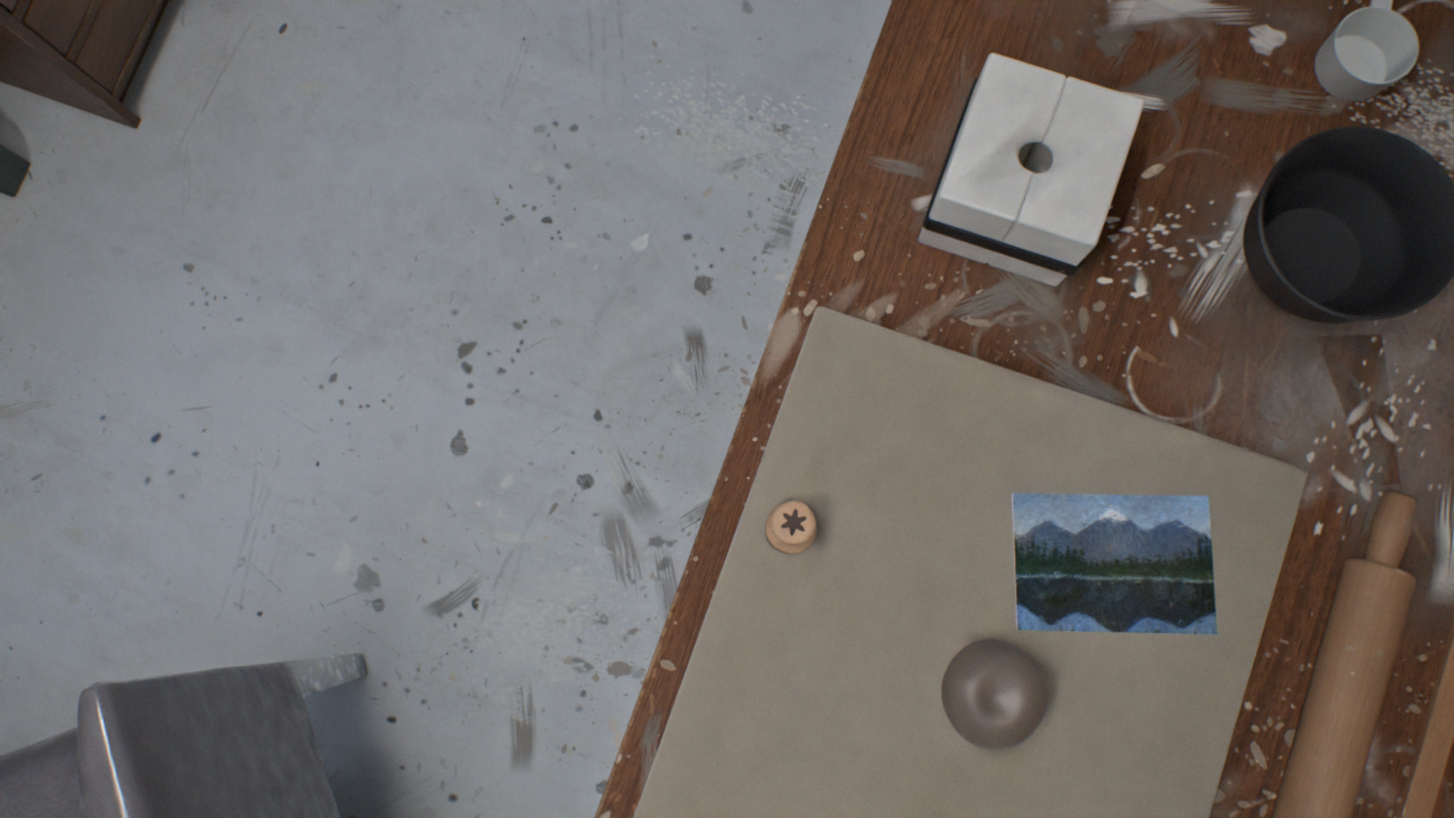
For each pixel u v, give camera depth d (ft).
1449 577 3.136
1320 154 3.115
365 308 6.070
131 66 6.048
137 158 6.235
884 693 3.038
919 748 3.014
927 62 3.408
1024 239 3.033
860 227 3.337
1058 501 3.094
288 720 4.551
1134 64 3.386
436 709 5.742
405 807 5.675
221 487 5.947
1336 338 3.245
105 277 6.139
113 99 5.999
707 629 3.077
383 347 6.035
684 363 5.973
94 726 3.434
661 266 6.057
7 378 6.070
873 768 3.010
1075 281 3.293
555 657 5.762
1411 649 3.111
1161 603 3.045
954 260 3.313
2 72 6.081
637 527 5.849
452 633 5.796
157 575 5.888
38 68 5.713
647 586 5.801
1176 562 3.060
